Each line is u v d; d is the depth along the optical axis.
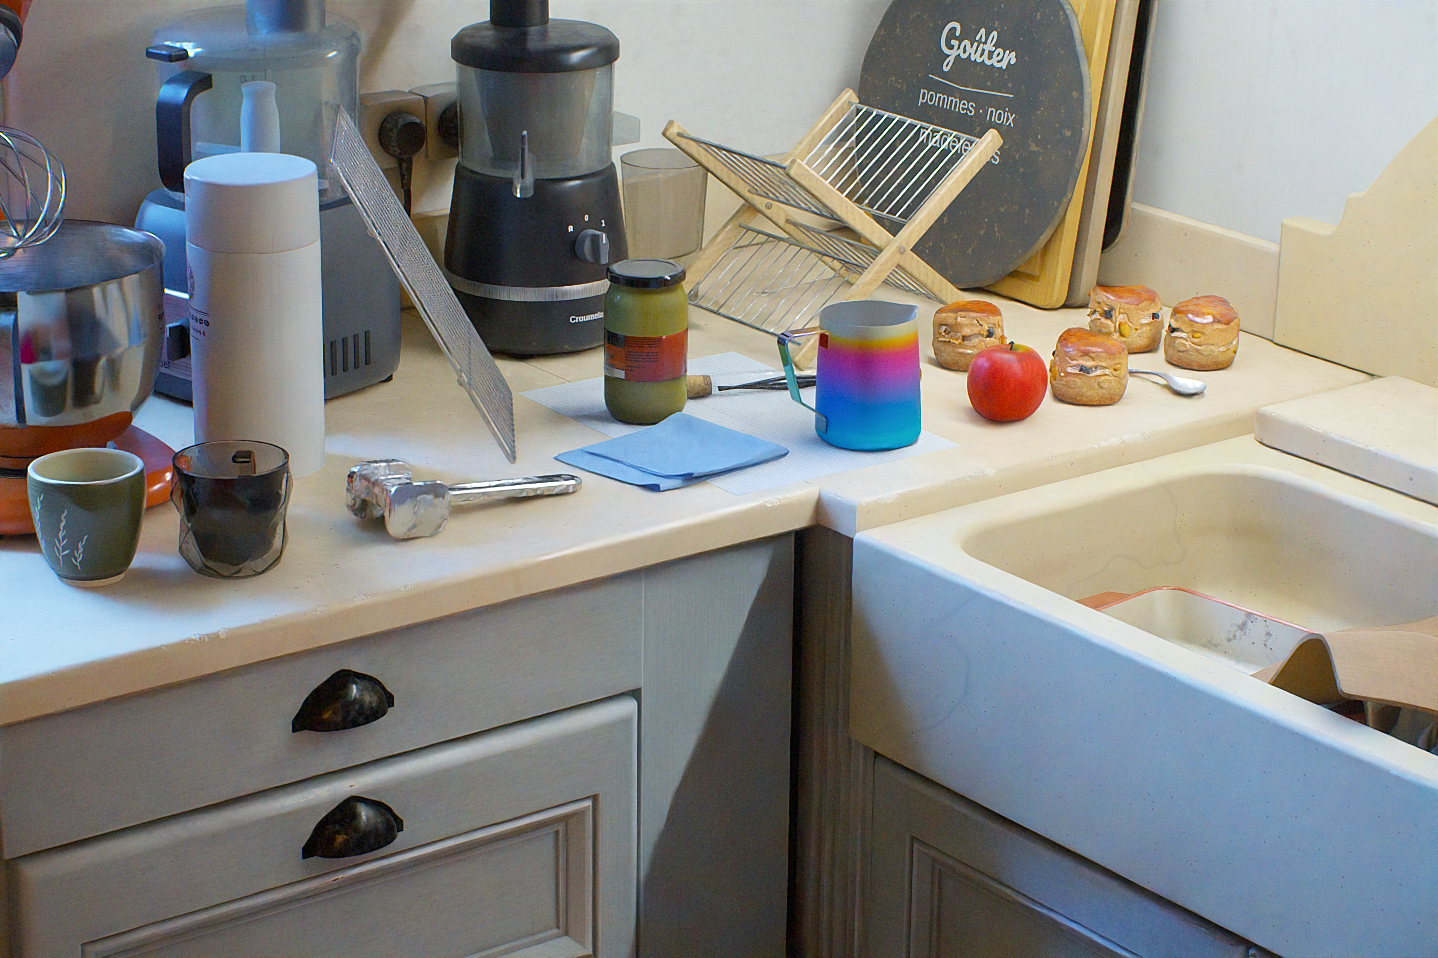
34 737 2.483
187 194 2.795
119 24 3.091
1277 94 3.237
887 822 2.896
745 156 3.169
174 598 2.592
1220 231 3.305
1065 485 2.934
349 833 2.644
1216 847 2.532
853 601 2.831
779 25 3.550
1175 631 2.919
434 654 2.683
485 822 2.746
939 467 2.906
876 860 2.918
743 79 3.540
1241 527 3.001
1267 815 2.482
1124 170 3.367
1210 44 3.295
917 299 3.397
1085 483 2.939
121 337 2.698
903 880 2.893
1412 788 2.362
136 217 3.154
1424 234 3.083
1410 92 3.104
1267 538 2.993
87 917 2.540
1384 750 2.401
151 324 2.730
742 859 2.951
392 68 3.279
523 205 3.137
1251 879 2.509
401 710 2.678
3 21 2.755
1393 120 3.127
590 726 2.786
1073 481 2.944
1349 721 2.451
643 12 3.441
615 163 3.469
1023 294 3.380
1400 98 3.115
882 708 2.826
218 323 2.803
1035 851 2.745
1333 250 3.175
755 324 3.307
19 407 2.680
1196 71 3.317
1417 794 2.359
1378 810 2.392
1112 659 2.586
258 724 2.599
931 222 3.203
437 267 3.021
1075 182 3.303
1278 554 2.988
